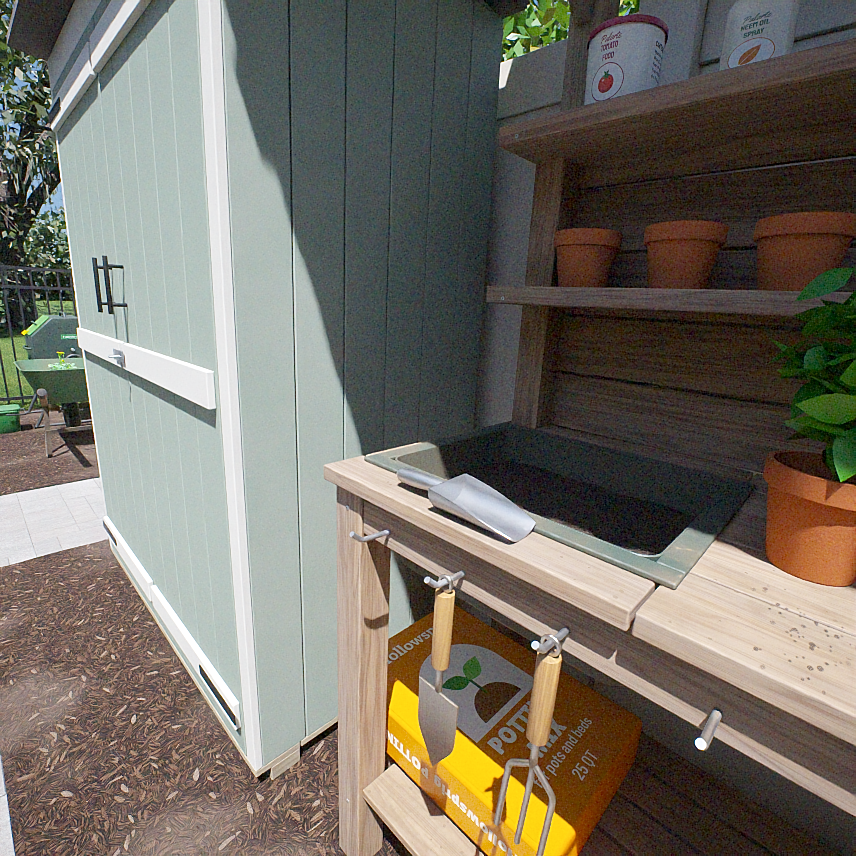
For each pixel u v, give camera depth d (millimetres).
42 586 1812
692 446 913
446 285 1197
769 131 743
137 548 1613
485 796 786
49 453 3191
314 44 819
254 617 992
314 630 1125
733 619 419
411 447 860
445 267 1180
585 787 808
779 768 374
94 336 1518
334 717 1244
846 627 414
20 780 1081
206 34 709
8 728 1211
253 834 1006
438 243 1145
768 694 355
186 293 922
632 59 752
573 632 497
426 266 1133
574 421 1084
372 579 792
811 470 546
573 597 468
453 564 613
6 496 2583
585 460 933
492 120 1188
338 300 974
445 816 861
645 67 757
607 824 859
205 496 1018
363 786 901
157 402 1170
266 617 1015
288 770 1156
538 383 1057
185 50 765
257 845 986
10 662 1431
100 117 1172
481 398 1480
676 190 863
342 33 852
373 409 1109
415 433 1233
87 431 3855
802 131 724
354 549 767
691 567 495
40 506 2490
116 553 1931
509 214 1308
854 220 611
